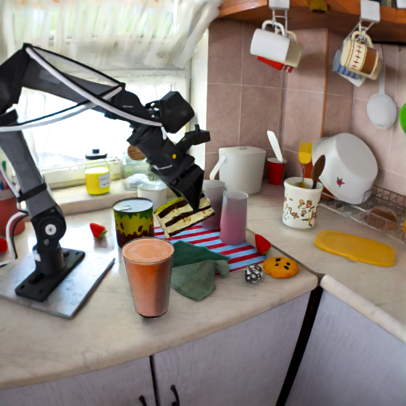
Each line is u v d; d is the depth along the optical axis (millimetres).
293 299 662
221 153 1076
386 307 529
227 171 1072
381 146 1053
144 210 705
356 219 877
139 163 1123
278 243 787
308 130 1144
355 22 775
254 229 861
